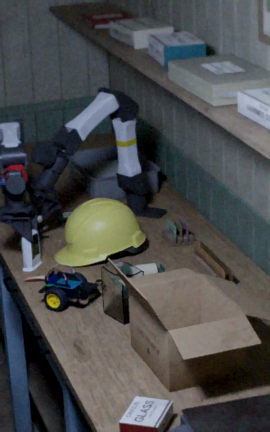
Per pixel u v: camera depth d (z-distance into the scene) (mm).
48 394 3887
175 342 2546
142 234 3440
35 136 4616
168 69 3108
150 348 2719
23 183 3230
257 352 2806
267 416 2420
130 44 3568
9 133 3393
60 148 3437
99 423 2523
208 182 3616
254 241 3323
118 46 3595
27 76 4505
